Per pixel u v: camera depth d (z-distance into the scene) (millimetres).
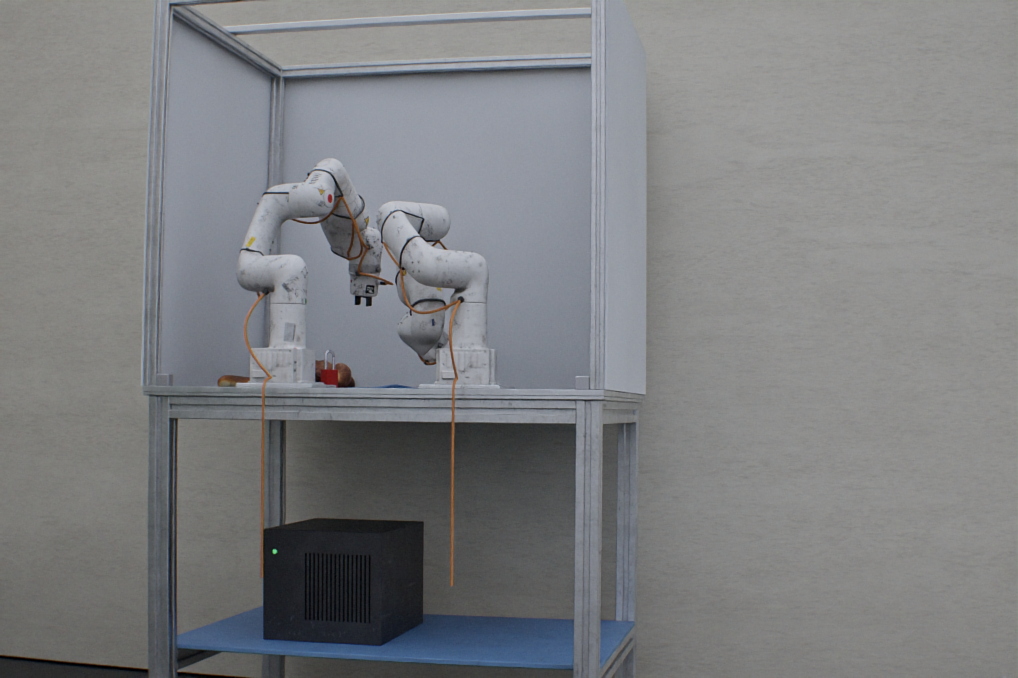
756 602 3775
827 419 3758
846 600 3723
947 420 3687
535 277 3825
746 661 3773
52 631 4233
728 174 3846
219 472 4131
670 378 3856
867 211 3759
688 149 3874
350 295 3918
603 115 3011
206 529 4132
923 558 3683
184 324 3401
